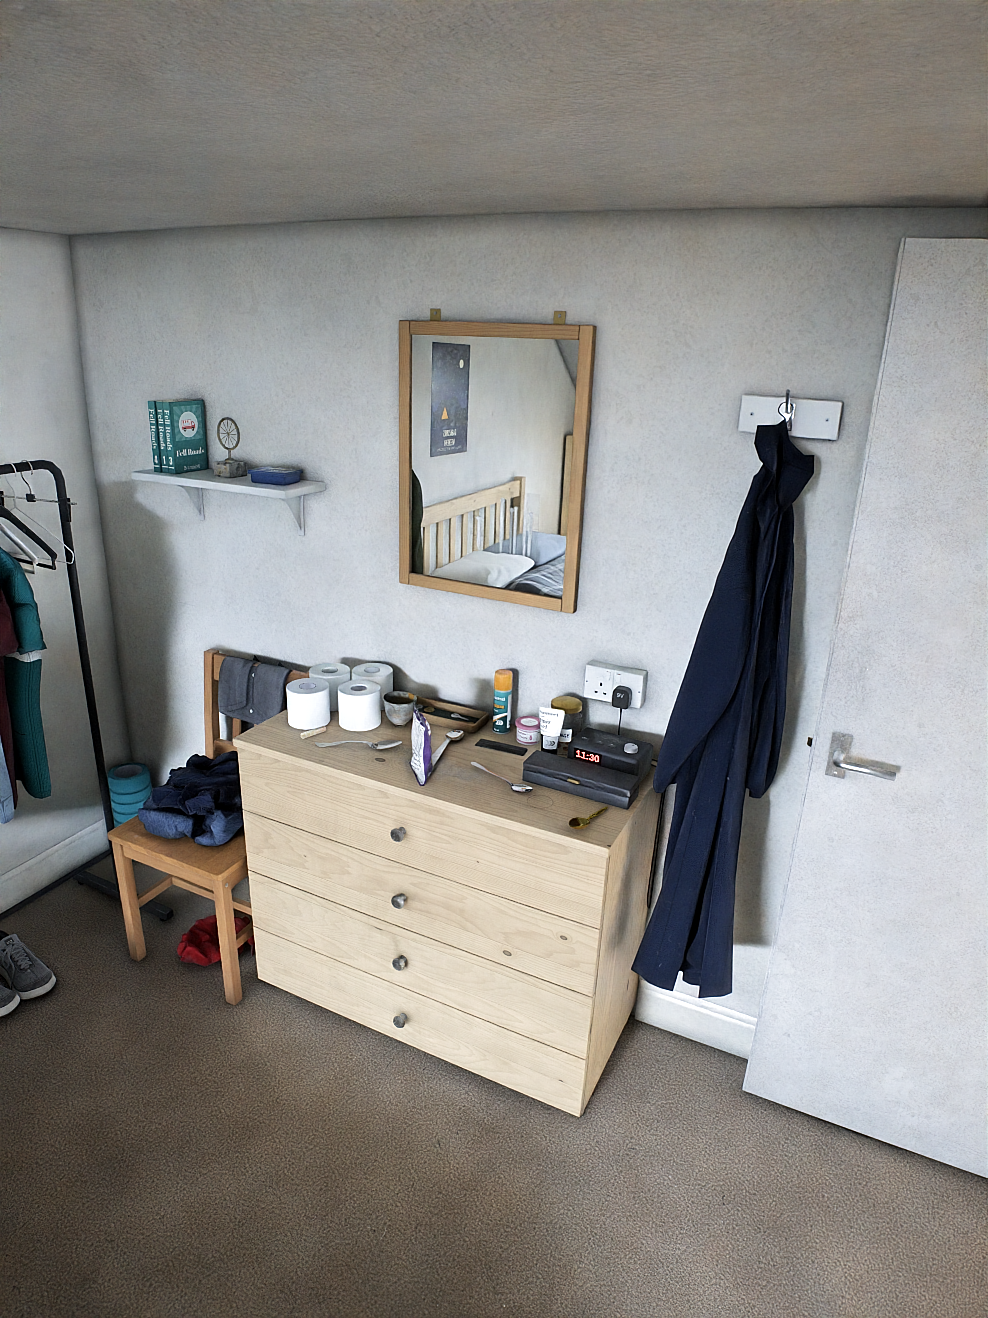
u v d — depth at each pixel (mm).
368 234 1999
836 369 1643
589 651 2078
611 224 1747
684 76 851
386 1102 2059
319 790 2027
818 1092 2014
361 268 2035
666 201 1592
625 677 2015
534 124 1071
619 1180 1879
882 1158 1943
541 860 1792
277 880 2208
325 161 1341
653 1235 1757
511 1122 2018
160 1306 1577
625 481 1906
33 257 2340
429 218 1919
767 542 1649
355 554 2306
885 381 1494
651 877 2190
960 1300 1629
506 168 1353
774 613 1721
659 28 723
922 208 1495
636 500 1908
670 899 1807
